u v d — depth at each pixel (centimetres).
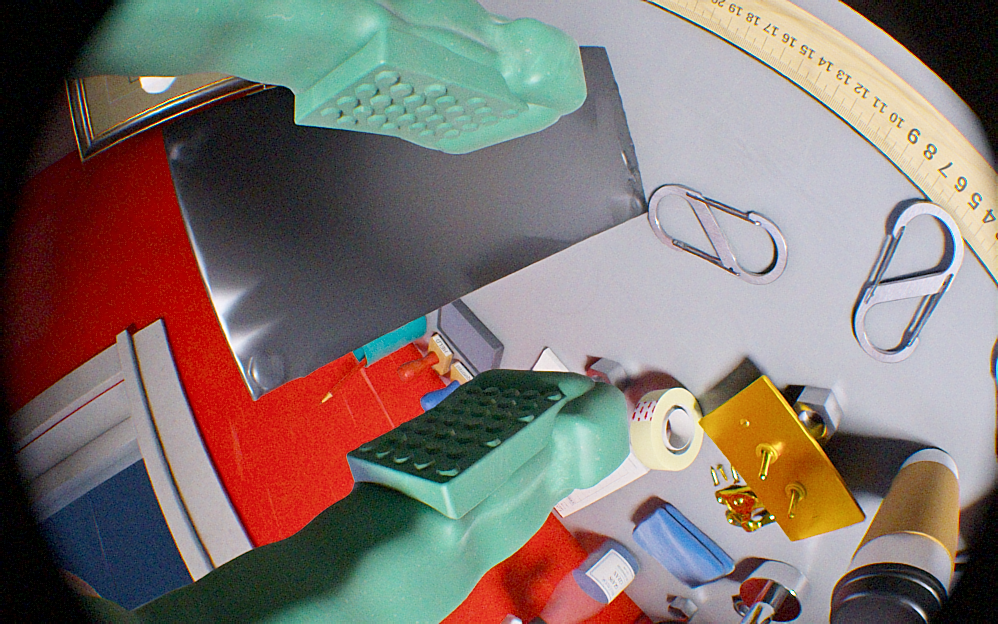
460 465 5.7
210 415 55.2
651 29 20.1
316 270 15.7
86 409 49.3
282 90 13.6
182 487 46.9
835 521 21.0
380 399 63.2
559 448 7.1
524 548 54.9
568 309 37.0
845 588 13.2
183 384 56.5
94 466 51.6
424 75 5.0
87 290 59.8
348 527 5.2
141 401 50.1
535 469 6.7
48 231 64.2
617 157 24.3
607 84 23.3
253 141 13.4
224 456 52.5
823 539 24.6
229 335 13.9
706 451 31.3
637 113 23.8
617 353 34.7
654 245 27.5
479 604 49.4
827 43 13.2
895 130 12.7
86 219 68.9
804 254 19.7
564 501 51.7
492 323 47.4
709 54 18.5
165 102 64.6
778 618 28.1
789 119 17.1
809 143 16.9
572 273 34.7
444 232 18.6
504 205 20.2
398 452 6.3
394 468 5.8
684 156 22.9
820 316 20.3
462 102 6.1
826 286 19.4
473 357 52.1
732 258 23.0
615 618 50.7
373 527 5.2
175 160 11.7
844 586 13.4
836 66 13.5
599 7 21.6
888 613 10.9
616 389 7.7
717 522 33.3
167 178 80.6
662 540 36.8
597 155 23.4
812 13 13.2
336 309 16.3
